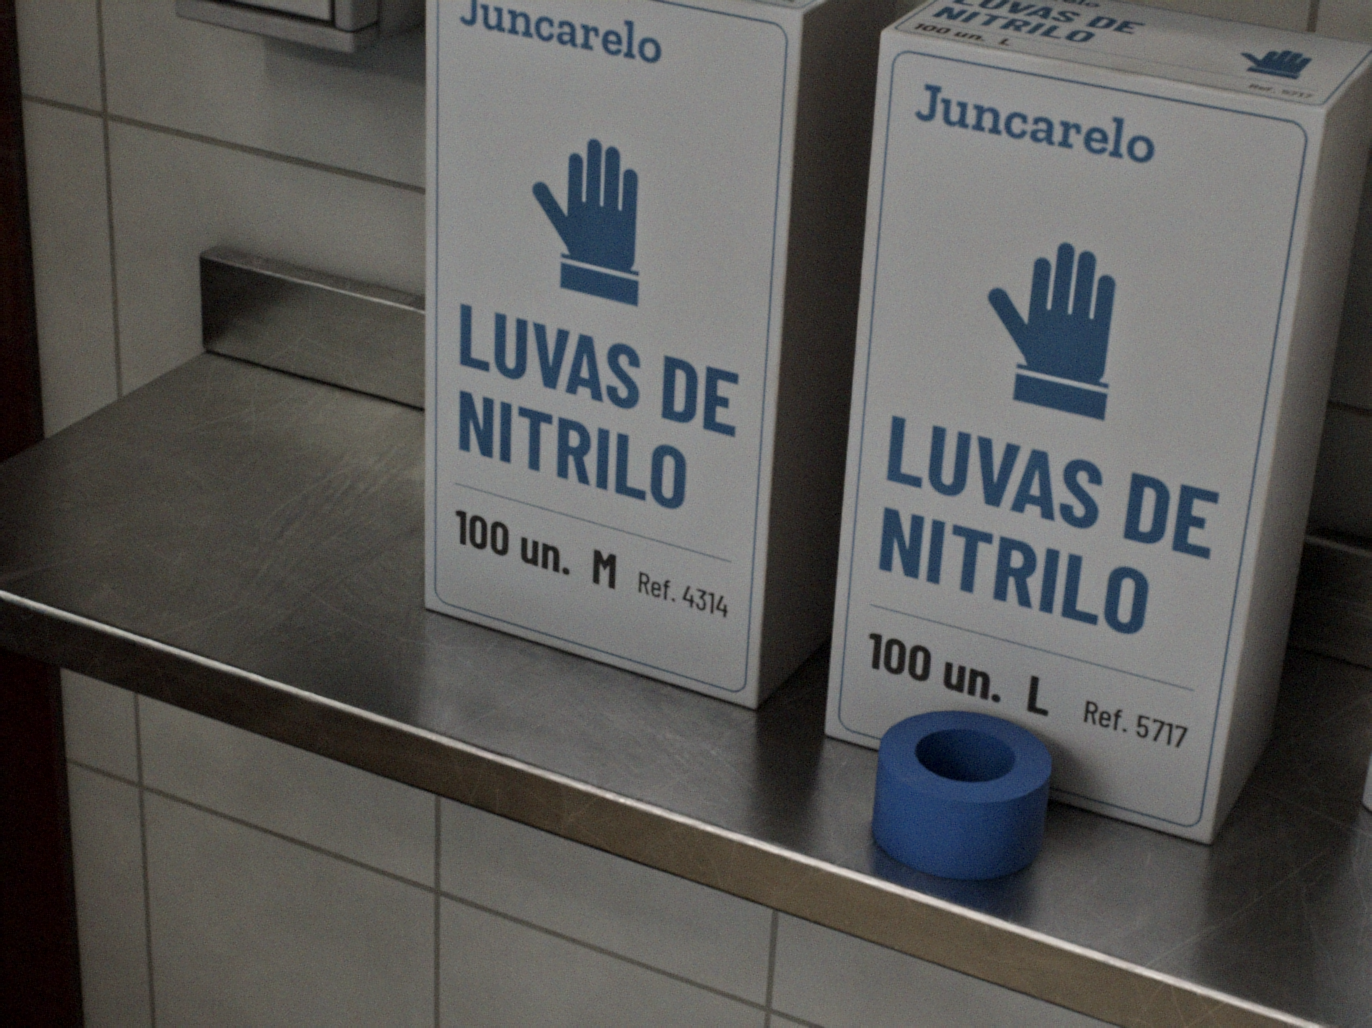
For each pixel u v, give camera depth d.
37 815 1.188
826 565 0.834
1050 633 0.752
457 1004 1.119
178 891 1.174
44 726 1.164
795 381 0.774
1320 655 0.857
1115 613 0.741
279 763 1.114
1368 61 0.698
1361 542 0.841
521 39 0.759
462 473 0.829
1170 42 0.705
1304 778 0.791
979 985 0.987
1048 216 0.703
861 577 0.772
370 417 0.984
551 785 0.777
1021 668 0.761
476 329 0.805
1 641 0.864
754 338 0.760
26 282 1.070
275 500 0.921
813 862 0.743
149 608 0.850
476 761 0.787
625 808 0.767
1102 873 0.743
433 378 0.820
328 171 0.984
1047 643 0.754
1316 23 0.791
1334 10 0.787
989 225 0.712
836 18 0.735
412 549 0.894
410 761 0.799
